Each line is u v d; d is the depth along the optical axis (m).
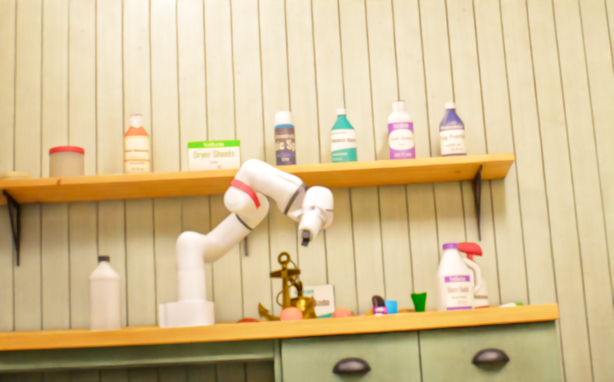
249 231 4.177
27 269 4.468
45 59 4.706
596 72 4.775
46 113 4.644
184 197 4.571
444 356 3.814
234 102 4.694
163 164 4.604
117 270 4.481
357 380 3.782
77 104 4.659
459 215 4.591
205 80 4.709
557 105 4.730
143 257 4.499
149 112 4.661
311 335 3.800
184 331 3.779
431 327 3.815
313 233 3.899
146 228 4.531
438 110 4.707
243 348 3.815
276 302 4.470
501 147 4.673
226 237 4.176
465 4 4.837
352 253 4.534
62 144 4.611
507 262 4.545
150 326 4.408
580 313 4.499
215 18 4.781
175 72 4.711
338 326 3.803
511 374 3.805
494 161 4.400
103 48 4.728
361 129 4.674
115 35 4.746
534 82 4.763
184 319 3.977
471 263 4.117
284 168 4.361
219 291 4.474
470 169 4.480
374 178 4.504
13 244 4.495
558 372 3.812
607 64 4.786
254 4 4.804
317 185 4.543
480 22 4.817
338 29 4.787
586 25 4.831
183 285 4.034
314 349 3.805
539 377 3.805
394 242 4.552
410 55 4.767
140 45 4.737
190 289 4.026
